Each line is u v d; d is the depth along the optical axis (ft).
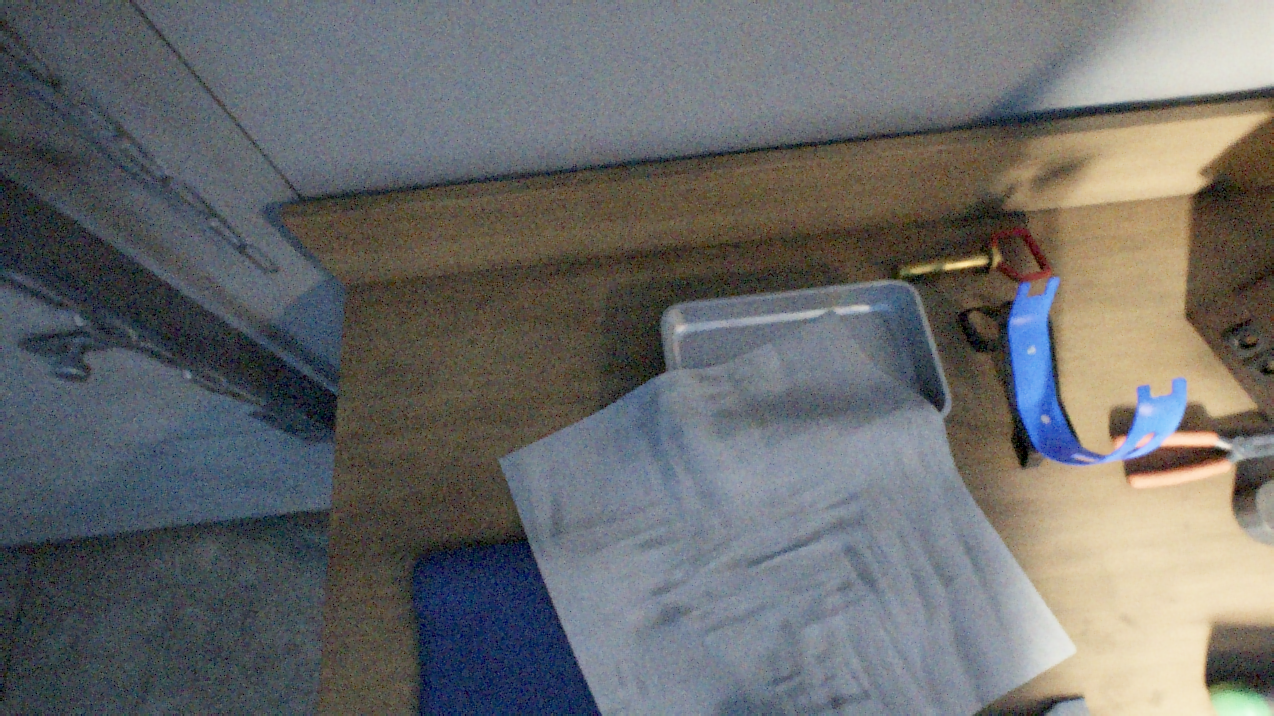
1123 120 1.506
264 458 3.102
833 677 1.377
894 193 1.653
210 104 1.252
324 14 1.099
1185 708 1.352
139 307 1.530
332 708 1.408
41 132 1.269
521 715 1.367
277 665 4.235
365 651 1.448
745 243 1.804
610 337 1.712
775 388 1.591
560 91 1.320
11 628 4.380
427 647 1.425
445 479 1.586
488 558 1.455
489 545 1.497
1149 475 1.489
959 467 1.554
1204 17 1.315
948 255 1.769
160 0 1.042
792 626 1.429
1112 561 1.464
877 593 1.439
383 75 1.233
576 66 1.264
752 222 1.711
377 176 1.504
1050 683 1.378
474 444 1.617
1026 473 1.543
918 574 1.456
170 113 1.262
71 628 4.366
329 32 1.132
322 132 1.354
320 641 4.280
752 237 1.784
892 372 1.606
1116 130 1.503
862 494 1.529
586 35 1.198
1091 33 1.324
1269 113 1.503
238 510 4.166
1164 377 1.620
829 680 1.372
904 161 1.530
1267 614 1.413
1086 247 1.763
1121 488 1.523
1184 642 1.398
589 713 1.367
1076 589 1.445
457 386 1.676
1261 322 1.416
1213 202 1.803
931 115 1.512
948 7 1.226
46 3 1.025
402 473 1.596
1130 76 1.457
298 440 2.891
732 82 1.348
